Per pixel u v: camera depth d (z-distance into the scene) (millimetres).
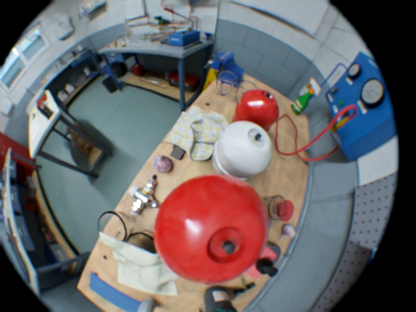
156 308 176
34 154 354
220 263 79
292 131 439
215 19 627
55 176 1135
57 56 816
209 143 350
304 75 605
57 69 918
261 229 92
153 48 758
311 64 477
